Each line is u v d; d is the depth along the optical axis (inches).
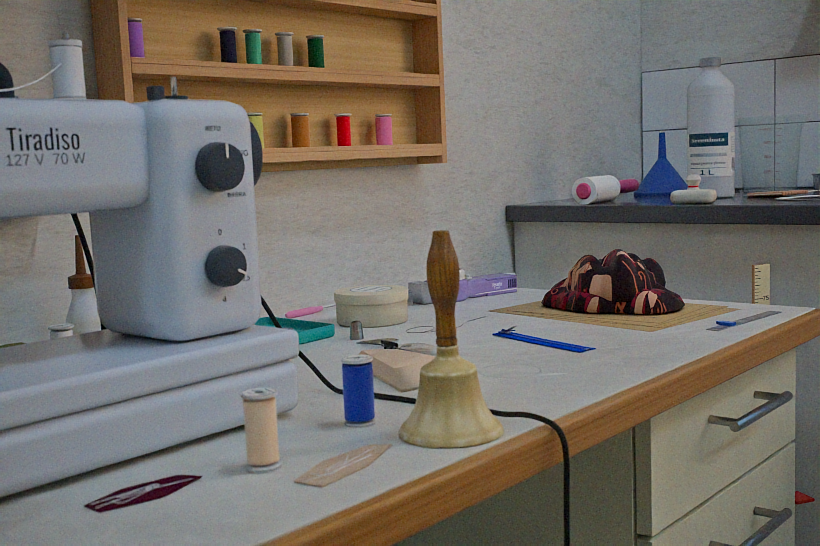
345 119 55.56
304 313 53.43
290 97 54.10
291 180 54.87
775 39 77.32
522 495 41.88
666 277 63.74
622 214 64.19
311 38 53.72
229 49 49.09
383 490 24.69
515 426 29.94
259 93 52.40
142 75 45.23
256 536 21.99
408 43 61.37
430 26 60.54
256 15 51.99
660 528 38.51
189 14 48.74
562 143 76.17
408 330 47.50
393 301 48.83
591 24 78.60
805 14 75.57
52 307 44.23
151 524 23.02
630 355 39.49
